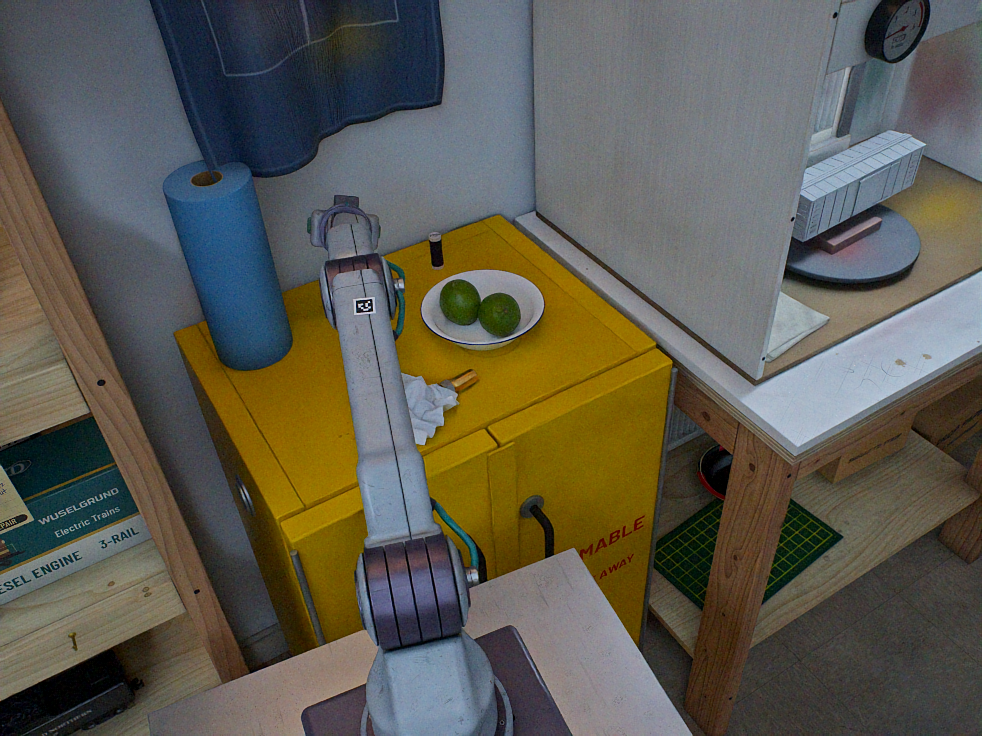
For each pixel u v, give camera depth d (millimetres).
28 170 703
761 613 1733
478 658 688
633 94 1221
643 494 1432
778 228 1077
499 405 1202
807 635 1925
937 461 2008
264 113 1107
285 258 1403
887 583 2015
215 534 1657
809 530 1875
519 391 1221
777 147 1028
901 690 1822
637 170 1279
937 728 1759
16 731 1185
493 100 1446
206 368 1286
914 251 1399
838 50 933
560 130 1416
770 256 1108
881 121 1729
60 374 822
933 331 1310
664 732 947
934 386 1344
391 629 641
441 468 1127
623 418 1278
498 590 1090
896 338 1302
